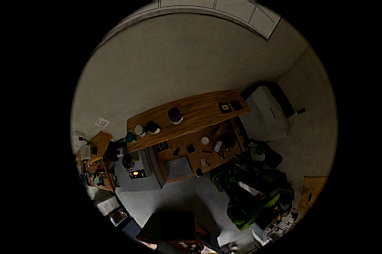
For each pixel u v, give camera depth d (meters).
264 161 0.339
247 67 0.339
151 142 0.347
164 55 0.167
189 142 0.784
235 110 0.481
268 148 0.328
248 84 0.541
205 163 0.730
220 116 0.453
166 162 0.669
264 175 0.956
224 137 0.834
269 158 0.292
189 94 0.451
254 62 0.297
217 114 0.454
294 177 0.428
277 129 0.395
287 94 0.494
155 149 0.700
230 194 0.514
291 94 0.441
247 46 0.190
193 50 0.190
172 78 0.286
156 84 0.273
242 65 0.319
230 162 1.510
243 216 0.266
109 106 0.179
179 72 0.271
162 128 0.380
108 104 0.167
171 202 1.023
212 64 0.284
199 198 1.160
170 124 0.394
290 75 0.349
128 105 0.272
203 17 0.065
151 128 0.301
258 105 0.515
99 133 0.209
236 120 0.889
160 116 0.399
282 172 0.686
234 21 0.071
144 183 0.460
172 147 0.740
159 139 0.360
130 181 0.418
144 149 0.574
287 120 0.380
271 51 0.190
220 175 1.168
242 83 0.507
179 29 0.094
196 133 0.825
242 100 0.531
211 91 0.503
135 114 0.365
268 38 0.106
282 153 0.720
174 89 0.358
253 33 0.112
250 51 0.219
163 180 0.608
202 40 0.156
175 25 0.076
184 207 1.023
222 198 1.204
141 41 0.075
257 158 1.321
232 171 1.214
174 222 0.654
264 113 0.482
